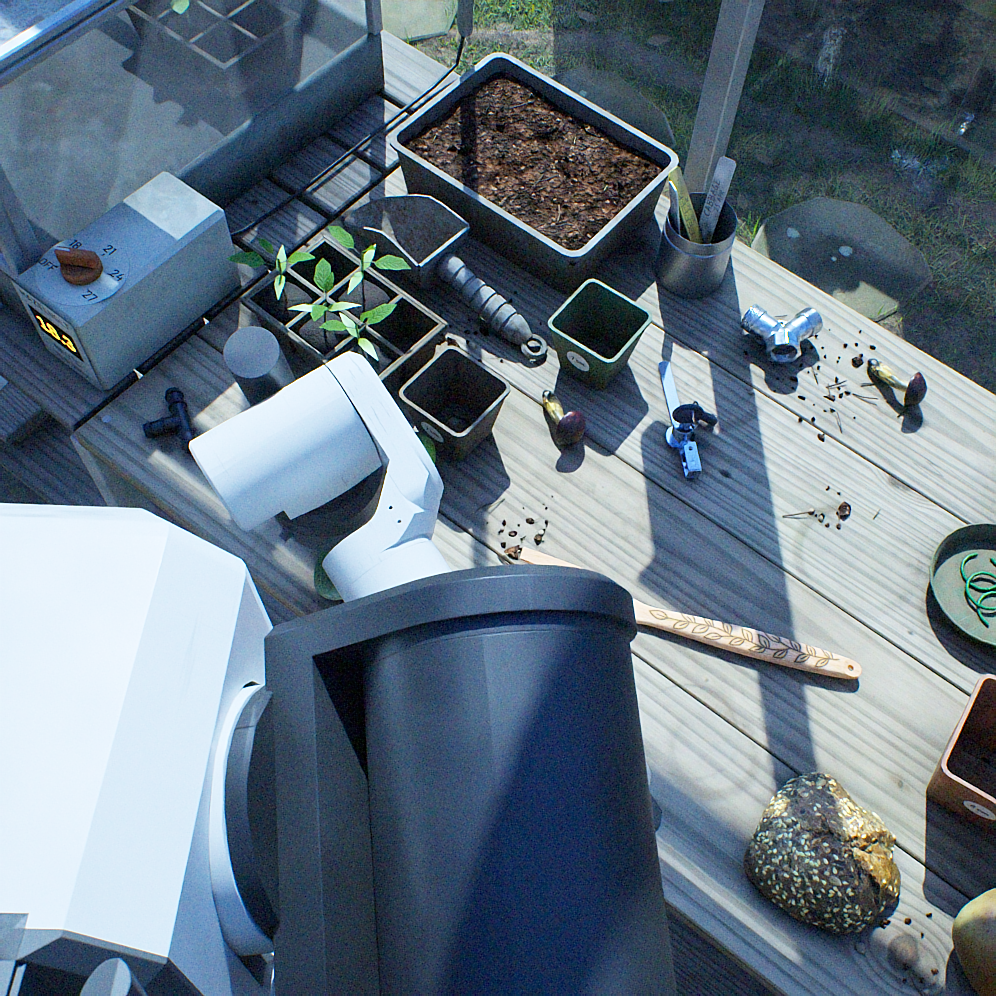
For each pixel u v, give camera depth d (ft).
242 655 1.249
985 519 3.369
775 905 2.797
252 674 1.282
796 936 2.765
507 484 3.321
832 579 3.240
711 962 4.355
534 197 3.615
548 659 1.107
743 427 3.471
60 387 3.381
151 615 1.157
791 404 3.524
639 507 3.312
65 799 1.022
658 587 3.192
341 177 3.855
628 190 3.661
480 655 1.099
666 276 3.665
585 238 3.556
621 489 3.338
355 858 1.165
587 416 3.453
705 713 3.023
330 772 1.168
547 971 1.010
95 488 5.160
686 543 3.265
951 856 2.883
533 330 3.597
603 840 1.071
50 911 0.958
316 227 3.745
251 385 2.290
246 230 3.659
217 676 1.181
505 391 3.220
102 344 3.227
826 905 2.711
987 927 2.603
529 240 3.548
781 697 3.058
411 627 1.123
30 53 2.822
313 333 3.352
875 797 2.943
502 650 1.100
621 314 3.457
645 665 3.077
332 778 1.168
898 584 3.246
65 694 1.089
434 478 2.262
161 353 3.470
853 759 2.988
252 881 1.119
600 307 3.490
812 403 3.531
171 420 3.292
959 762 3.003
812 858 2.725
